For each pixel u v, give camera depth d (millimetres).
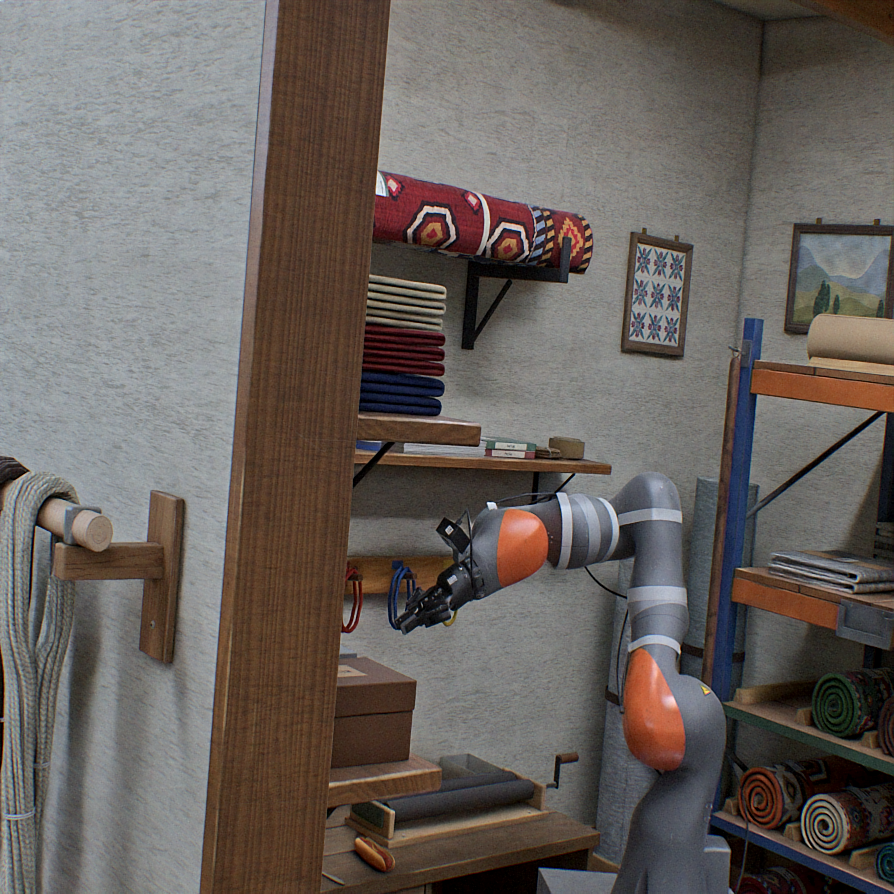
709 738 3040
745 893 3768
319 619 1539
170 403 1576
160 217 1608
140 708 1605
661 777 3143
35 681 1563
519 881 3822
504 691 4190
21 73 1915
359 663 1835
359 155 1520
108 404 1689
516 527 3042
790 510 4595
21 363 1884
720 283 4704
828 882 3891
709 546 4446
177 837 1533
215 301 1510
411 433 1696
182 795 1528
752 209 4753
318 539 1529
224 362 1492
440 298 1790
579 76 4174
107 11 1726
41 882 1785
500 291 3857
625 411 4442
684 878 3029
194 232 1548
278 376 1475
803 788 3768
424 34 3768
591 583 4406
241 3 1490
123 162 1681
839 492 4457
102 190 1720
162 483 1584
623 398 4430
